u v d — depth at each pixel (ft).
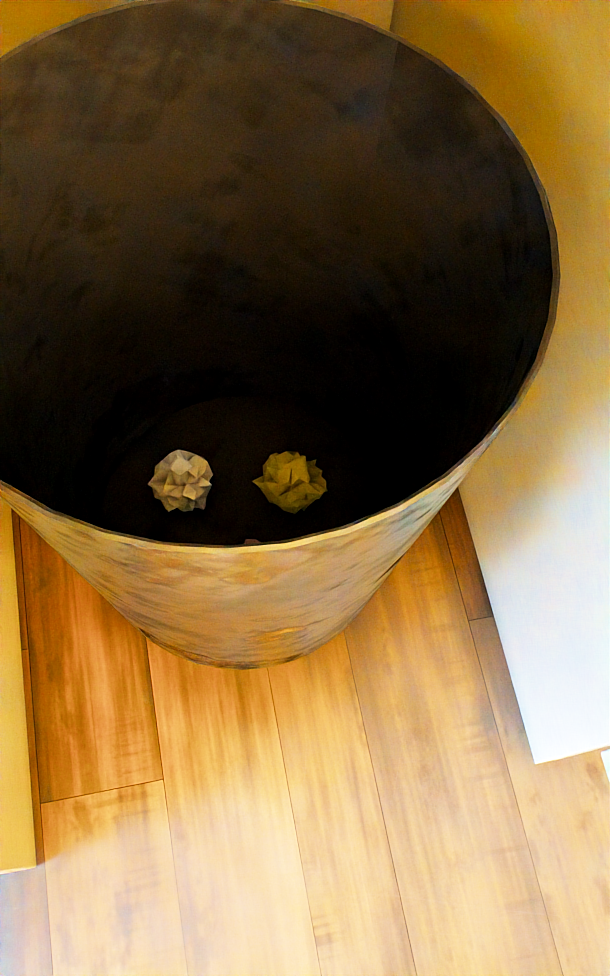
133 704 1.908
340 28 1.248
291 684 1.942
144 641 1.963
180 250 1.682
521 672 1.893
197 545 0.921
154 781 1.850
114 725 1.889
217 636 1.482
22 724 1.845
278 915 1.764
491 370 1.310
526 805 1.869
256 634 1.471
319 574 1.106
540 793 1.880
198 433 2.153
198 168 1.513
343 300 1.758
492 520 1.923
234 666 1.889
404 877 1.803
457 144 1.268
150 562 0.991
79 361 1.723
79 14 1.903
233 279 1.790
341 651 1.976
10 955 1.713
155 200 1.547
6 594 1.888
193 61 1.323
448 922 1.774
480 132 1.214
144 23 1.248
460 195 1.320
